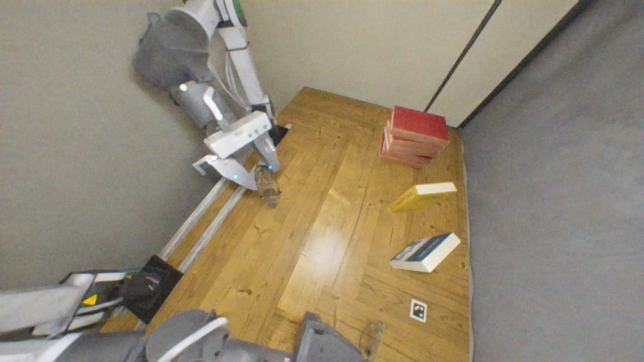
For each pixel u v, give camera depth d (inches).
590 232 9.46
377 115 31.29
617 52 10.62
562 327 9.16
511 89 20.23
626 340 6.86
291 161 25.03
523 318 11.25
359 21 24.29
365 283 16.78
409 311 15.49
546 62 16.30
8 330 6.79
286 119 30.16
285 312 15.35
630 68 9.80
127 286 12.44
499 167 18.58
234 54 15.78
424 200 16.74
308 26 27.66
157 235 37.02
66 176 21.20
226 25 12.61
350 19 24.52
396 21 22.52
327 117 30.63
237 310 15.31
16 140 16.66
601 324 7.82
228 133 7.53
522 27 17.85
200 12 9.01
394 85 30.37
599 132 10.51
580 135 11.62
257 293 16.12
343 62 30.64
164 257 17.06
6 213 17.44
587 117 11.52
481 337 13.63
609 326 7.54
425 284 16.73
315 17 26.10
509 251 14.04
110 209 27.19
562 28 15.20
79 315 9.79
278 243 18.77
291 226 19.85
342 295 16.20
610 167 9.50
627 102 9.51
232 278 16.75
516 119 18.09
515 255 13.42
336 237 19.26
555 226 11.46
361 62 29.33
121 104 24.10
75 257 24.61
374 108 32.45
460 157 26.18
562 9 15.51
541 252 11.65
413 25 22.12
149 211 33.64
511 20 17.81
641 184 8.08
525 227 13.59
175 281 15.56
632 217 8.02
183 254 17.81
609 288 8.02
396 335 14.50
